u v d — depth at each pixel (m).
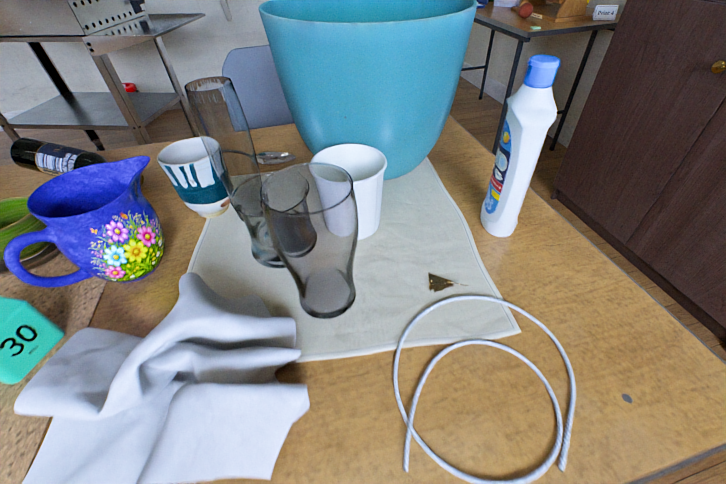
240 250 0.455
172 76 1.763
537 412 0.298
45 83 2.381
